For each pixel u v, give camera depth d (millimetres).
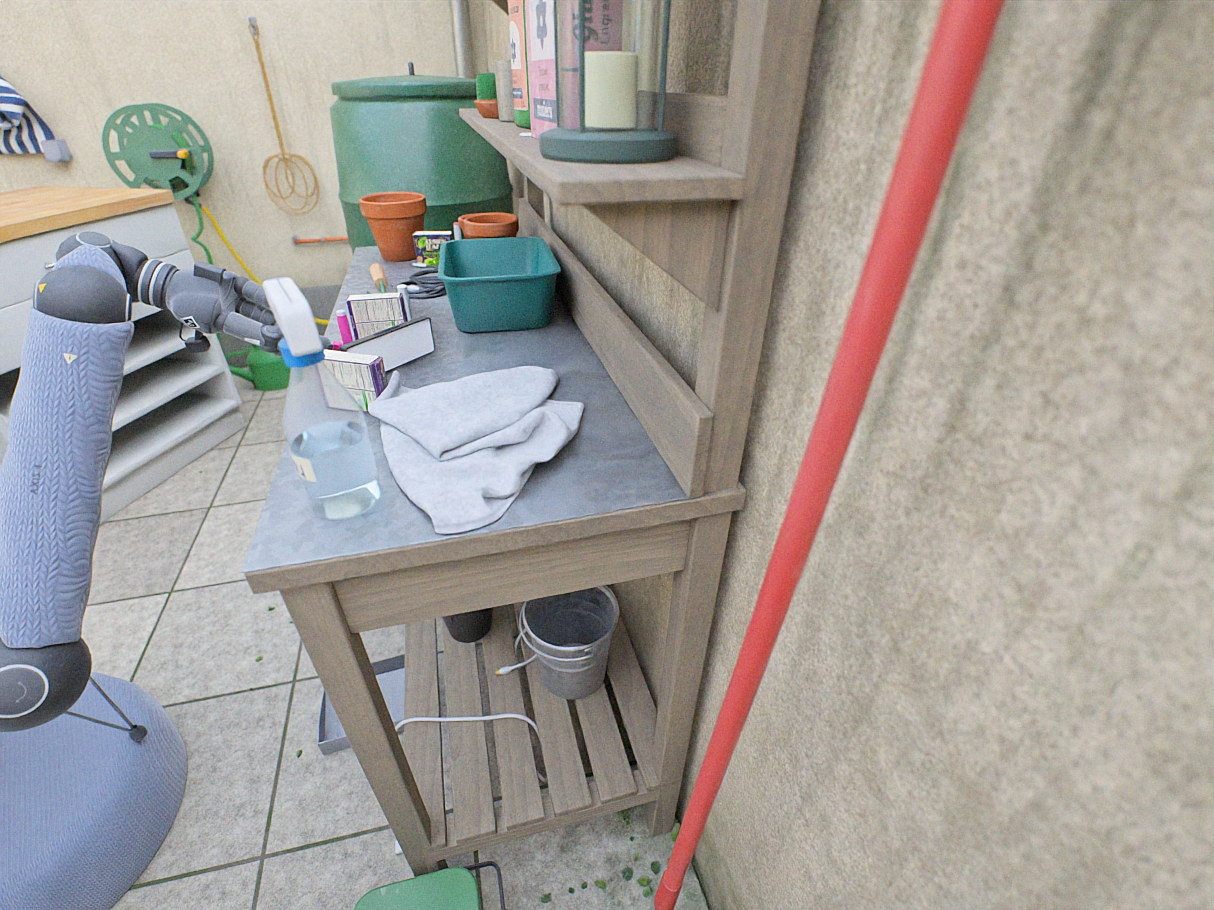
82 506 612
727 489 612
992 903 367
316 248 2623
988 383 323
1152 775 261
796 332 502
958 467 352
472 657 1178
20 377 586
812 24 384
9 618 565
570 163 466
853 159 401
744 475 639
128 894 985
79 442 603
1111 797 282
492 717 1058
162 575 1645
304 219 2544
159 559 1700
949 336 345
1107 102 241
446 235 1268
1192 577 236
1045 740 316
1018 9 272
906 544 406
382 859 1050
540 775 1176
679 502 595
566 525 569
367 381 707
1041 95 269
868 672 469
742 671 442
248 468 2103
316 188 2490
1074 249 266
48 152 2122
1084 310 266
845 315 436
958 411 347
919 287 362
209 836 1072
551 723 1059
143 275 686
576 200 402
